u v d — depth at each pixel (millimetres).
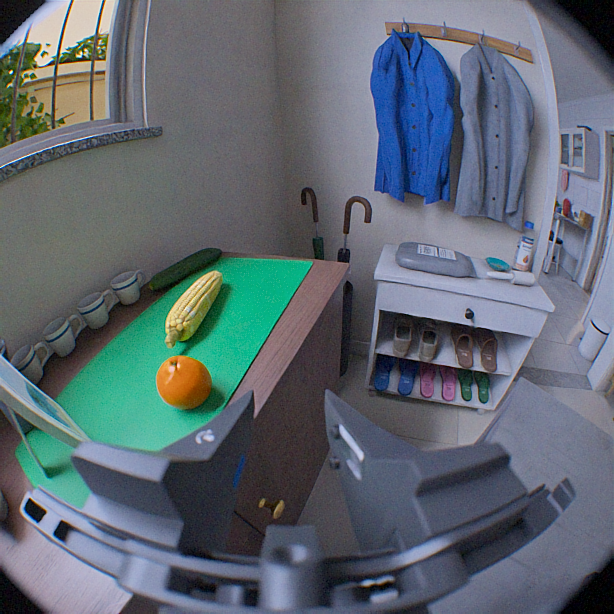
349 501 79
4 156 155
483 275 787
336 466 91
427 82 567
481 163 650
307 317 388
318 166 1007
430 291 785
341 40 644
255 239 971
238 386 281
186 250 658
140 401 255
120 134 357
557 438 137
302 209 1142
